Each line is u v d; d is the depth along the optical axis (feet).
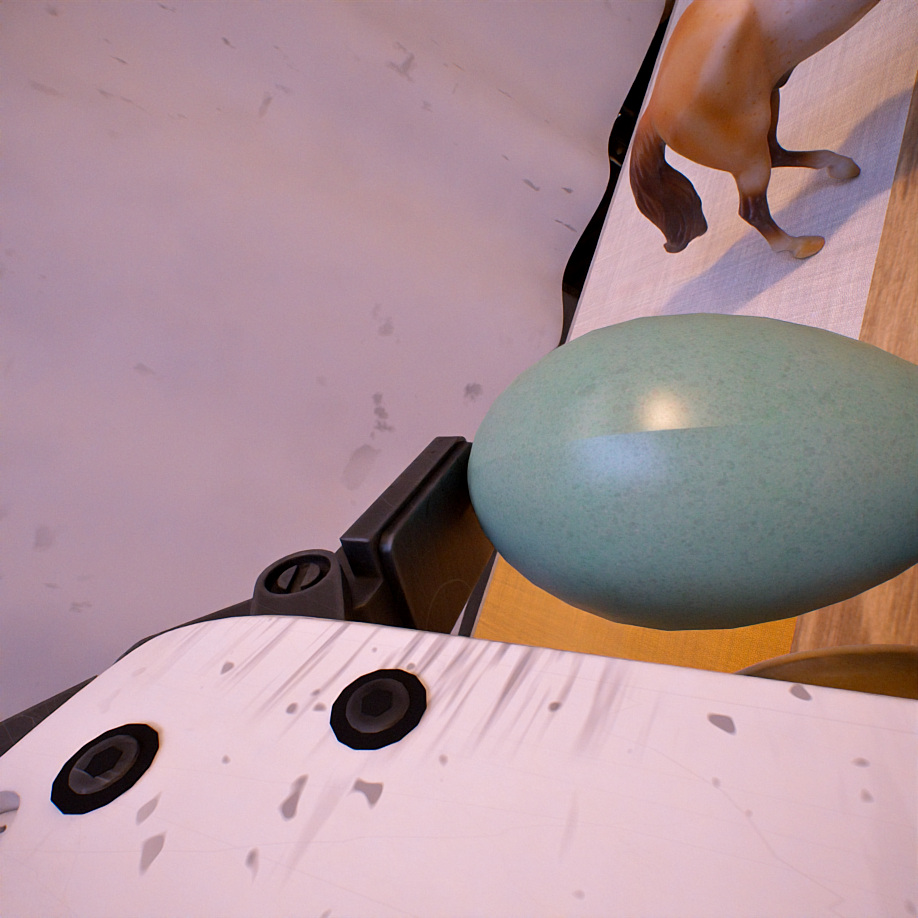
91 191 1.086
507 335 1.483
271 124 1.307
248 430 1.256
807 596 0.243
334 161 1.372
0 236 1.037
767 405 0.225
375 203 1.393
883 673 0.560
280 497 1.268
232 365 1.226
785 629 0.728
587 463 0.241
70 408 1.110
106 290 1.114
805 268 0.919
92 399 1.129
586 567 0.255
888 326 0.756
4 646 1.010
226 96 1.265
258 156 1.257
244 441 1.251
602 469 0.237
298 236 1.252
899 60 0.912
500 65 1.598
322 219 1.285
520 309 1.511
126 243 1.117
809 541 0.224
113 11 1.167
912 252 0.766
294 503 1.280
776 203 1.032
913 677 0.541
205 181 1.174
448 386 1.436
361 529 0.264
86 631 1.066
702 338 0.249
